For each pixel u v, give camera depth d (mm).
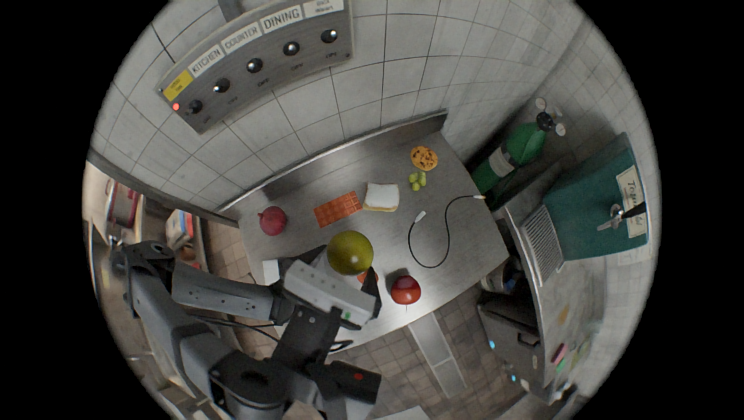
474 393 869
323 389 106
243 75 147
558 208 417
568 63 230
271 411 58
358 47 212
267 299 267
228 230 1274
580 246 330
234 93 161
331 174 525
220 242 1244
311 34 142
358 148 472
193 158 223
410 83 335
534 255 431
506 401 748
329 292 154
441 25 194
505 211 506
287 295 183
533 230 452
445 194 509
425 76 325
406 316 423
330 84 265
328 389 107
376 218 491
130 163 93
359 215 493
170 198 235
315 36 147
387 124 453
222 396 54
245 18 77
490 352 999
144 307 51
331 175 524
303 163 424
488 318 867
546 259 425
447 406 847
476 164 1296
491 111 595
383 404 894
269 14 89
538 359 387
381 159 537
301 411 828
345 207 490
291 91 241
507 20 159
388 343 1071
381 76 291
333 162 480
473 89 419
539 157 684
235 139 260
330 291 156
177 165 202
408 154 542
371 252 285
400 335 1088
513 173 758
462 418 757
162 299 76
